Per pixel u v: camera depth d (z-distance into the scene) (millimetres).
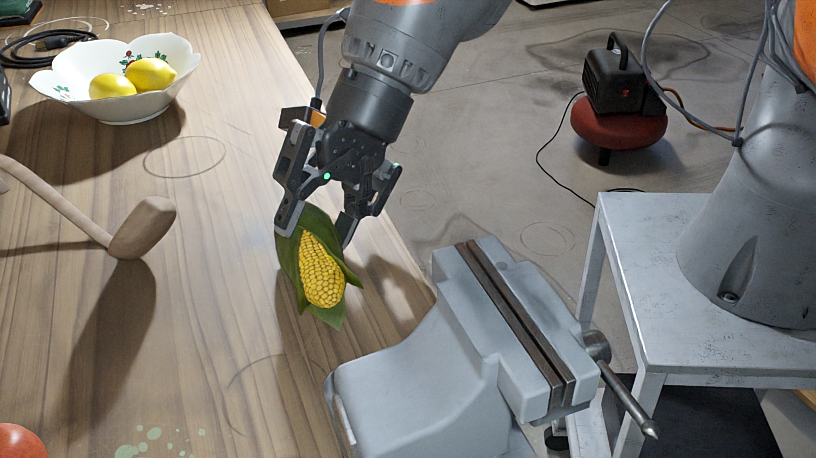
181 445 494
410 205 2268
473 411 416
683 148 2525
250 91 973
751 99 2833
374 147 634
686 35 3419
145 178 790
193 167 808
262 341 576
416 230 2155
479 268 458
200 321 597
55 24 1218
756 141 797
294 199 595
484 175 2407
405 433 413
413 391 437
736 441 1140
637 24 3557
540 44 3369
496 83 3017
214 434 501
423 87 603
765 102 798
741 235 821
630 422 860
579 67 3135
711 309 856
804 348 800
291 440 495
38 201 757
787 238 785
